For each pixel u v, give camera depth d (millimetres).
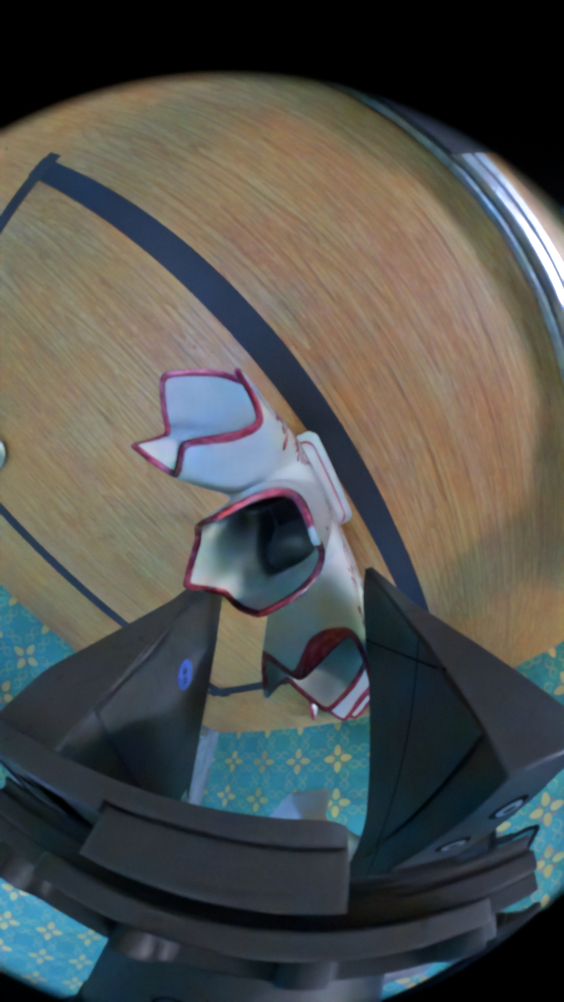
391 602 64
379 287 115
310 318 142
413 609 58
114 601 379
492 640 278
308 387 173
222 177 77
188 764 69
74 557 340
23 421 229
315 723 524
